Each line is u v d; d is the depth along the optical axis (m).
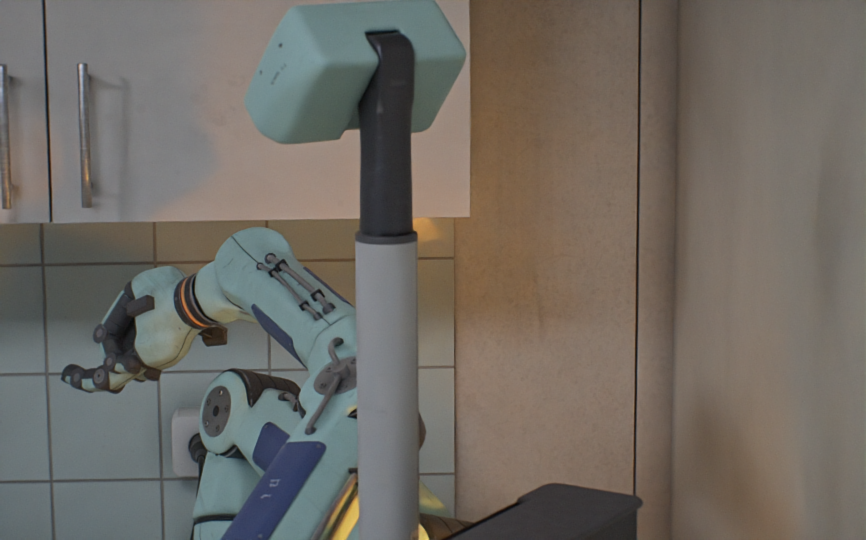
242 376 2.454
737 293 2.581
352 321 2.153
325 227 2.985
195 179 2.636
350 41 1.809
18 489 3.030
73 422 3.016
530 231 3.007
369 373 1.863
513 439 3.060
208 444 2.464
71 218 2.637
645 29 2.965
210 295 2.388
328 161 2.641
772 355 2.390
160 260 2.982
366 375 1.865
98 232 2.970
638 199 3.014
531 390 3.048
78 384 2.508
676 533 3.037
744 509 2.556
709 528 2.783
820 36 2.141
